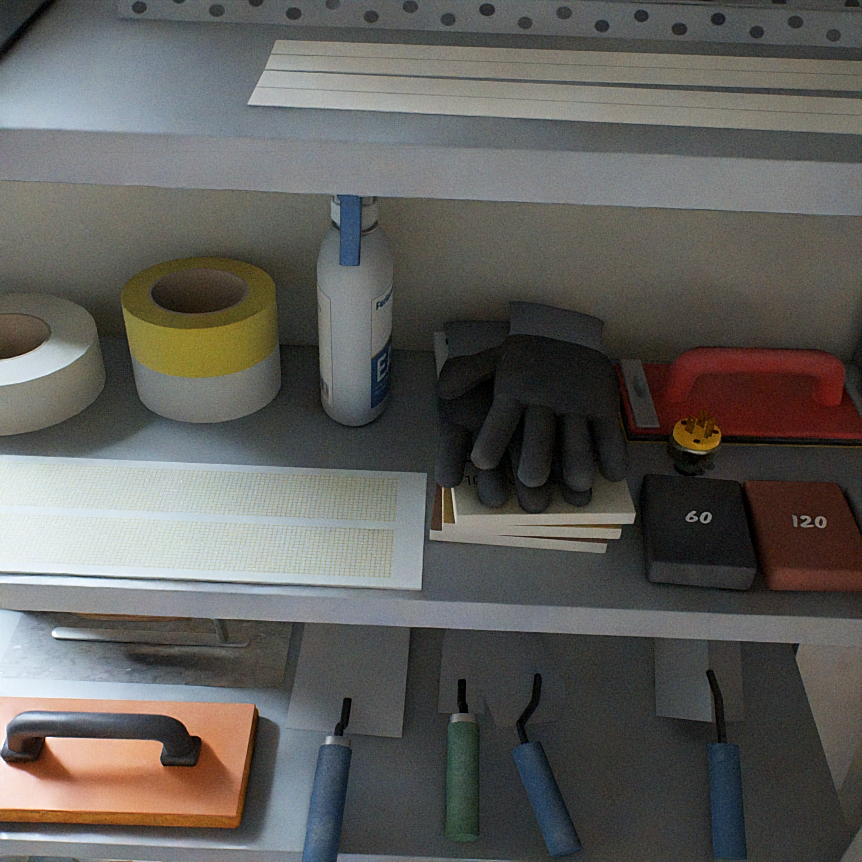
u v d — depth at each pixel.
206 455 0.832
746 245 0.901
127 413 0.871
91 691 1.078
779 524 0.754
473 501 0.747
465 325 0.903
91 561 0.733
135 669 1.100
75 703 1.038
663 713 1.071
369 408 0.854
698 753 1.042
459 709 1.026
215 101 0.536
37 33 0.609
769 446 0.864
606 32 0.637
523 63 0.594
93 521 0.765
